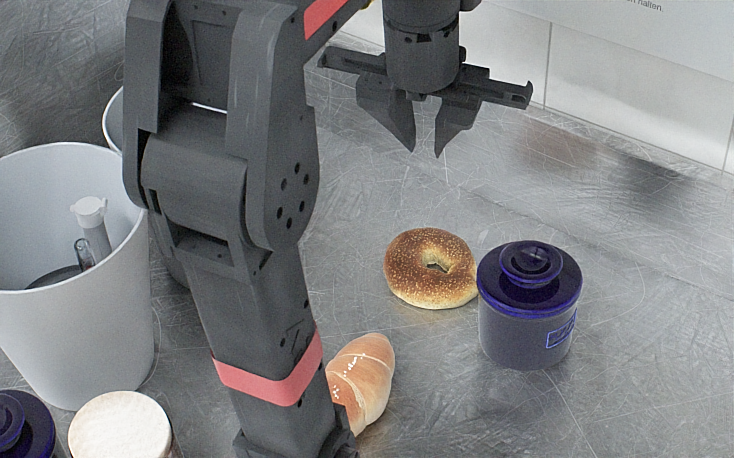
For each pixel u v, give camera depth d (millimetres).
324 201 983
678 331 860
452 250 897
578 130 911
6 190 708
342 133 1089
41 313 592
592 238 959
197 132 400
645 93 875
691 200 873
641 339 848
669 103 867
